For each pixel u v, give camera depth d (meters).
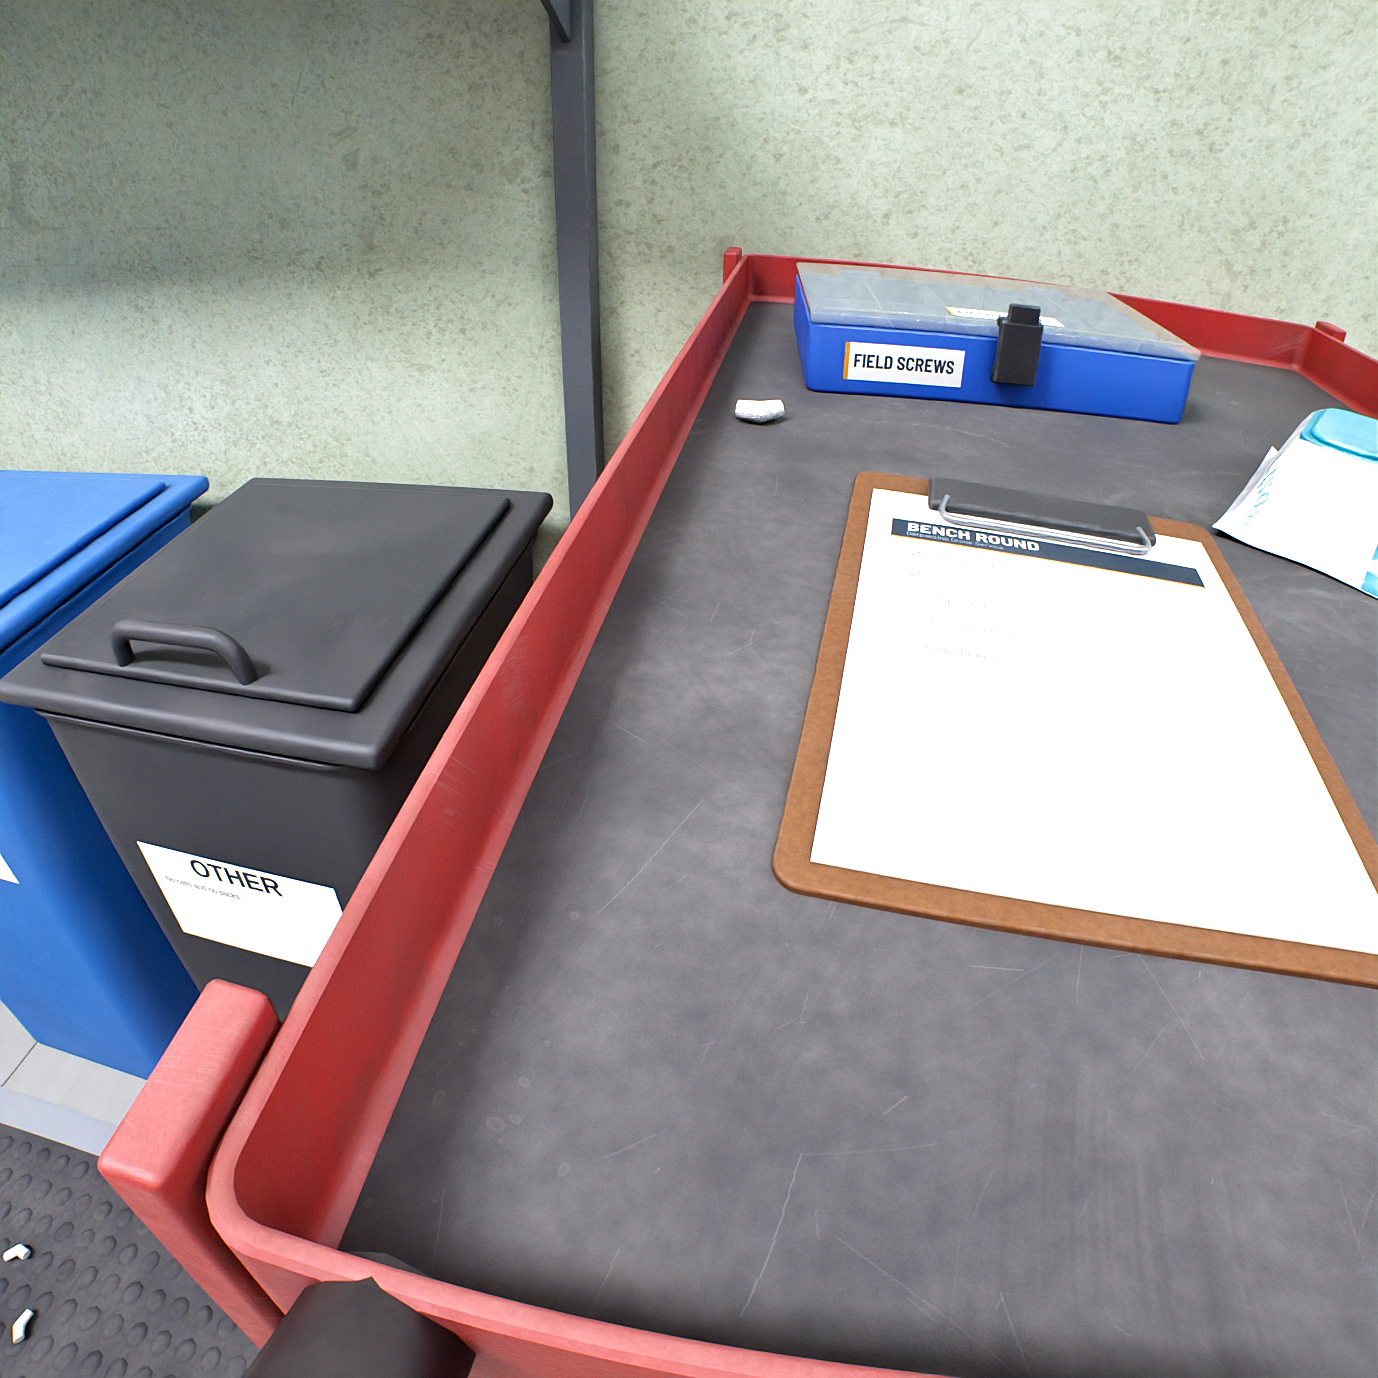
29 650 0.661
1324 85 0.551
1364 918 0.175
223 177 0.730
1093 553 0.322
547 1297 0.122
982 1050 0.158
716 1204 0.135
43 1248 0.777
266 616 0.615
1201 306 0.653
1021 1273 0.124
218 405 0.863
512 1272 0.125
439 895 0.174
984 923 0.182
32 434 0.922
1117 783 0.215
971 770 0.220
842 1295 0.122
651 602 0.292
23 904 0.755
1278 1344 0.113
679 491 0.366
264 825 0.588
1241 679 0.255
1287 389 0.567
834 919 0.186
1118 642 0.271
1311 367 0.599
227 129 0.706
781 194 0.675
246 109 0.694
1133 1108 0.146
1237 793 0.211
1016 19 0.572
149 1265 0.771
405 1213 0.131
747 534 0.334
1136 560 0.319
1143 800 0.210
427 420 0.836
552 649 0.241
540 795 0.216
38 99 0.713
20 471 0.906
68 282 0.810
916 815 0.207
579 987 0.171
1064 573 0.308
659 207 0.697
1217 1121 0.142
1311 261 0.614
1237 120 0.575
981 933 0.182
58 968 0.820
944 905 0.185
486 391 0.810
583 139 0.644
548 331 0.770
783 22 0.603
